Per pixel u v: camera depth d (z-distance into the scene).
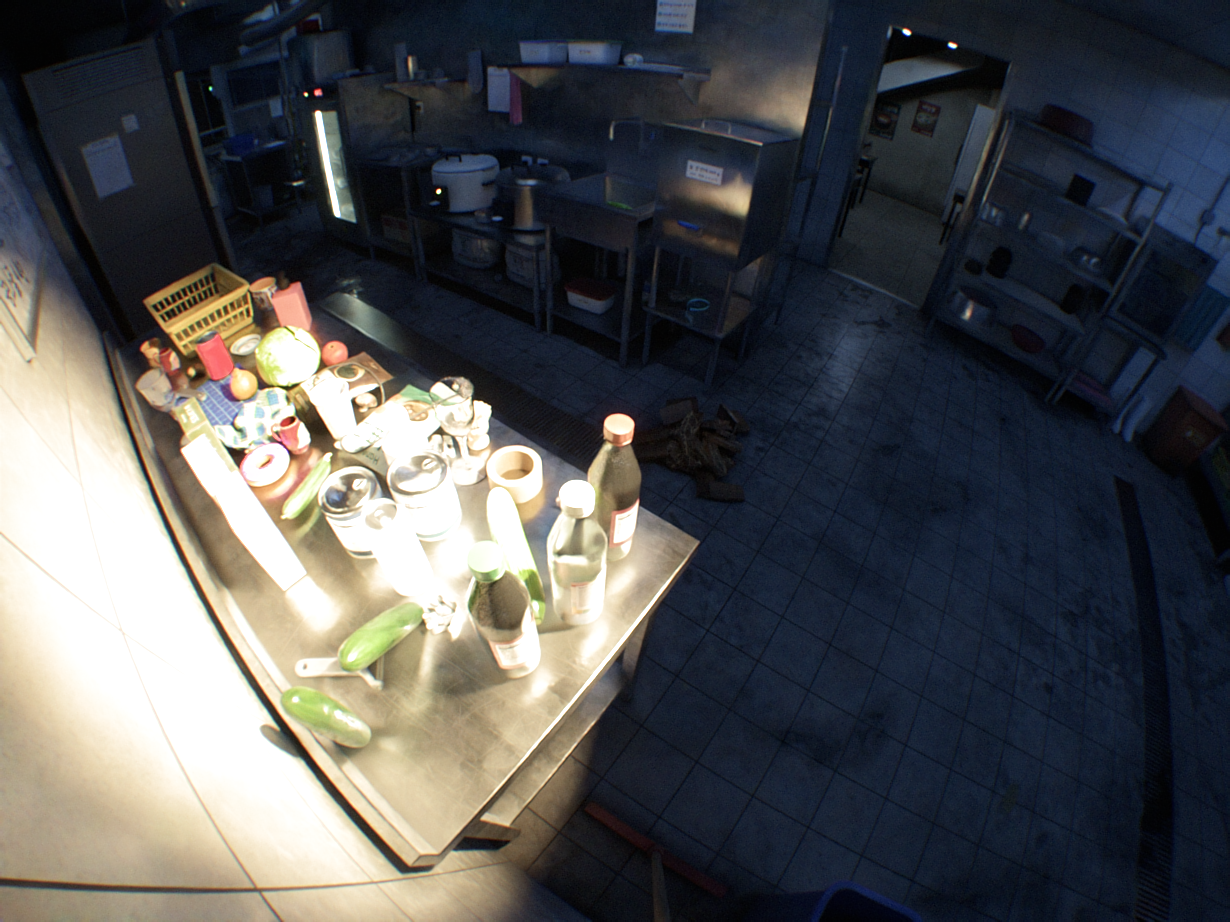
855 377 2.714
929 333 3.266
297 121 4.466
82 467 0.394
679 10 1.728
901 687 1.439
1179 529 2.004
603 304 2.573
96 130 1.346
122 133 1.466
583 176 2.641
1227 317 1.859
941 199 6.173
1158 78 1.476
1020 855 0.982
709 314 2.345
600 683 1.221
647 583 0.752
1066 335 2.789
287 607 0.659
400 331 2.742
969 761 1.232
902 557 1.828
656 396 2.434
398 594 0.702
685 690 1.436
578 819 1.144
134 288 1.927
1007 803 1.111
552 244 2.379
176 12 1.283
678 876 1.041
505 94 2.547
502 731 0.577
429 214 2.732
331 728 0.440
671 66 1.765
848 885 0.659
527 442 0.950
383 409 0.924
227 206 4.550
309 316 1.222
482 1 2.172
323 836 0.328
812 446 2.259
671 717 1.373
